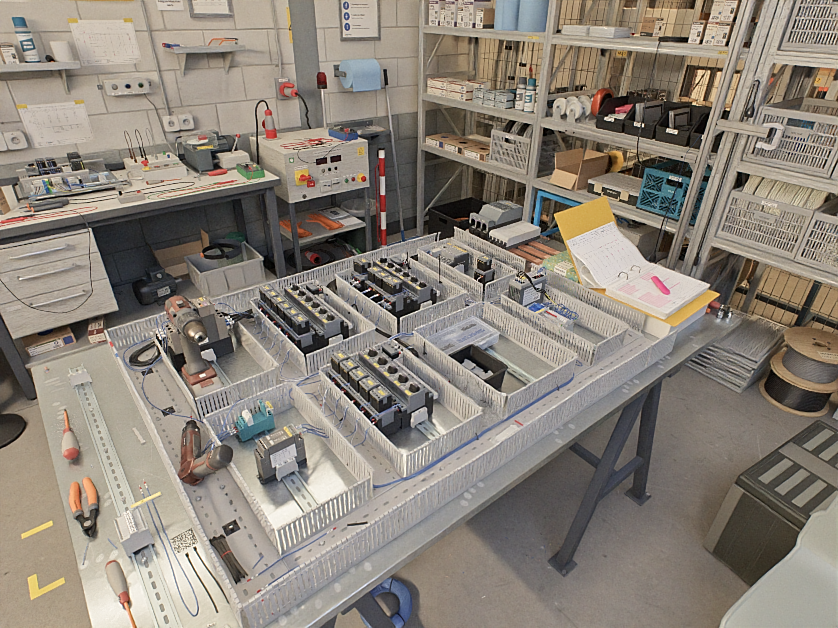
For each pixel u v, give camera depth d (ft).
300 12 10.719
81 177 8.717
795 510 5.345
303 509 3.407
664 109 9.368
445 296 5.945
